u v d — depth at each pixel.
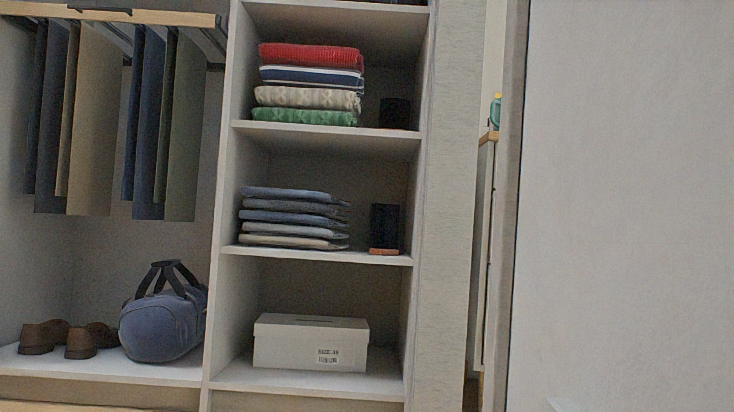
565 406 0.346
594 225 0.343
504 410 0.523
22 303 1.767
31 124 1.638
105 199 1.841
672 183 0.256
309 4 1.521
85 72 1.667
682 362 0.238
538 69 0.492
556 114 0.433
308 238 1.575
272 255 1.500
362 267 2.049
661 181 0.266
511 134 0.531
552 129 0.440
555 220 0.418
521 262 0.505
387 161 2.061
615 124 0.322
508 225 0.528
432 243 1.420
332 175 2.060
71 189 1.637
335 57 1.564
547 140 0.451
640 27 0.299
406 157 1.927
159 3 2.083
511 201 0.529
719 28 0.228
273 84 1.604
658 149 0.271
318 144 1.751
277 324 1.649
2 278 1.663
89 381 1.512
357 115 1.773
